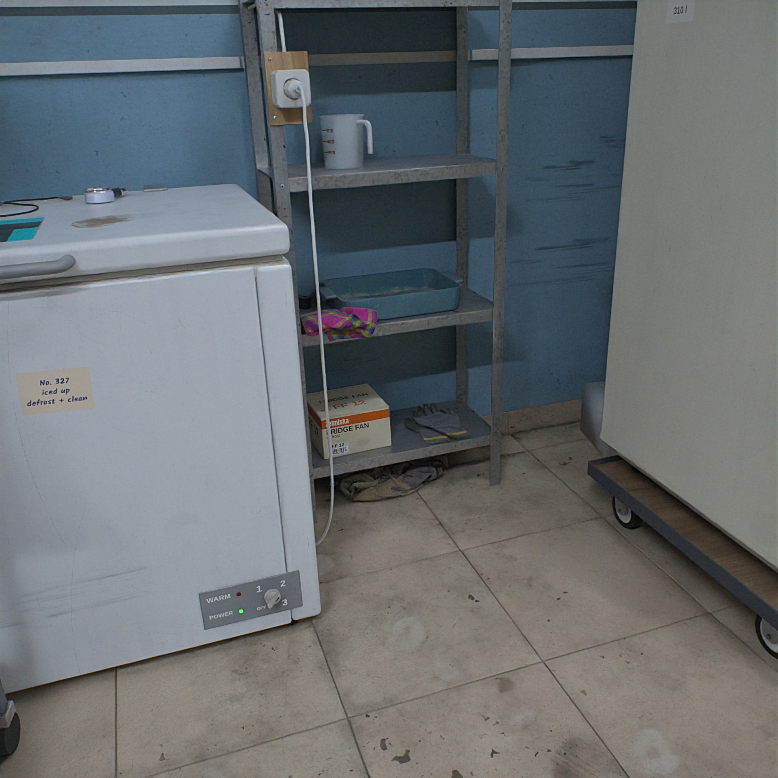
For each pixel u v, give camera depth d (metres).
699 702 1.376
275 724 1.362
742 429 1.379
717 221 1.357
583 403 2.377
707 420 1.465
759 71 1.218
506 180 1.794
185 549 1.416
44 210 1.469
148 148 1.763
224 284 1.259
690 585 1.683
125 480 1.328
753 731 1.312
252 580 1.488
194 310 1.259
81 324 1.208
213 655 1.531
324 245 1.984
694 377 1.481
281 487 1.436
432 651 1.520
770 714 1.345
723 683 1.416
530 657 1.495
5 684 1.395
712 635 1.535
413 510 2.011
